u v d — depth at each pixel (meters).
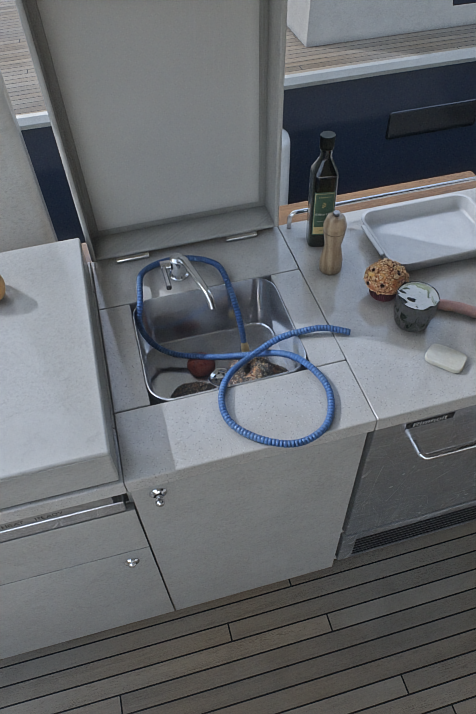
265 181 1.442
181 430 1.088
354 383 1.146
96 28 1.072
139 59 1.136
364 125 3.282
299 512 1.362
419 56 3.050
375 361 1.181
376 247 1.358
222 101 1.249
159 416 1.111
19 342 1.114
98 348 1.173
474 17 3.393
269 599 1.748
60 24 1.051
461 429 1.255
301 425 1.086
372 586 1.762
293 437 1.069
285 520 1.376
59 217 3.237
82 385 1.039
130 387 1.159
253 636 1.681
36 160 2.951
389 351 1.197
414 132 3.389
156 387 1.351
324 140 1.221
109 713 1.565
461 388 1.129
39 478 0.950
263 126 1.324
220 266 1.351
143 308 1.328
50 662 1.653
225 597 1.756
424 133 3.424
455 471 1.425
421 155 3.549
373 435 1.171
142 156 1.300
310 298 1.308
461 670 1.603
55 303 1.181
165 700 1.581
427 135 3.447
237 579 1.597
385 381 1.147
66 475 0.964
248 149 1.358
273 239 1.450
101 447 0.953
